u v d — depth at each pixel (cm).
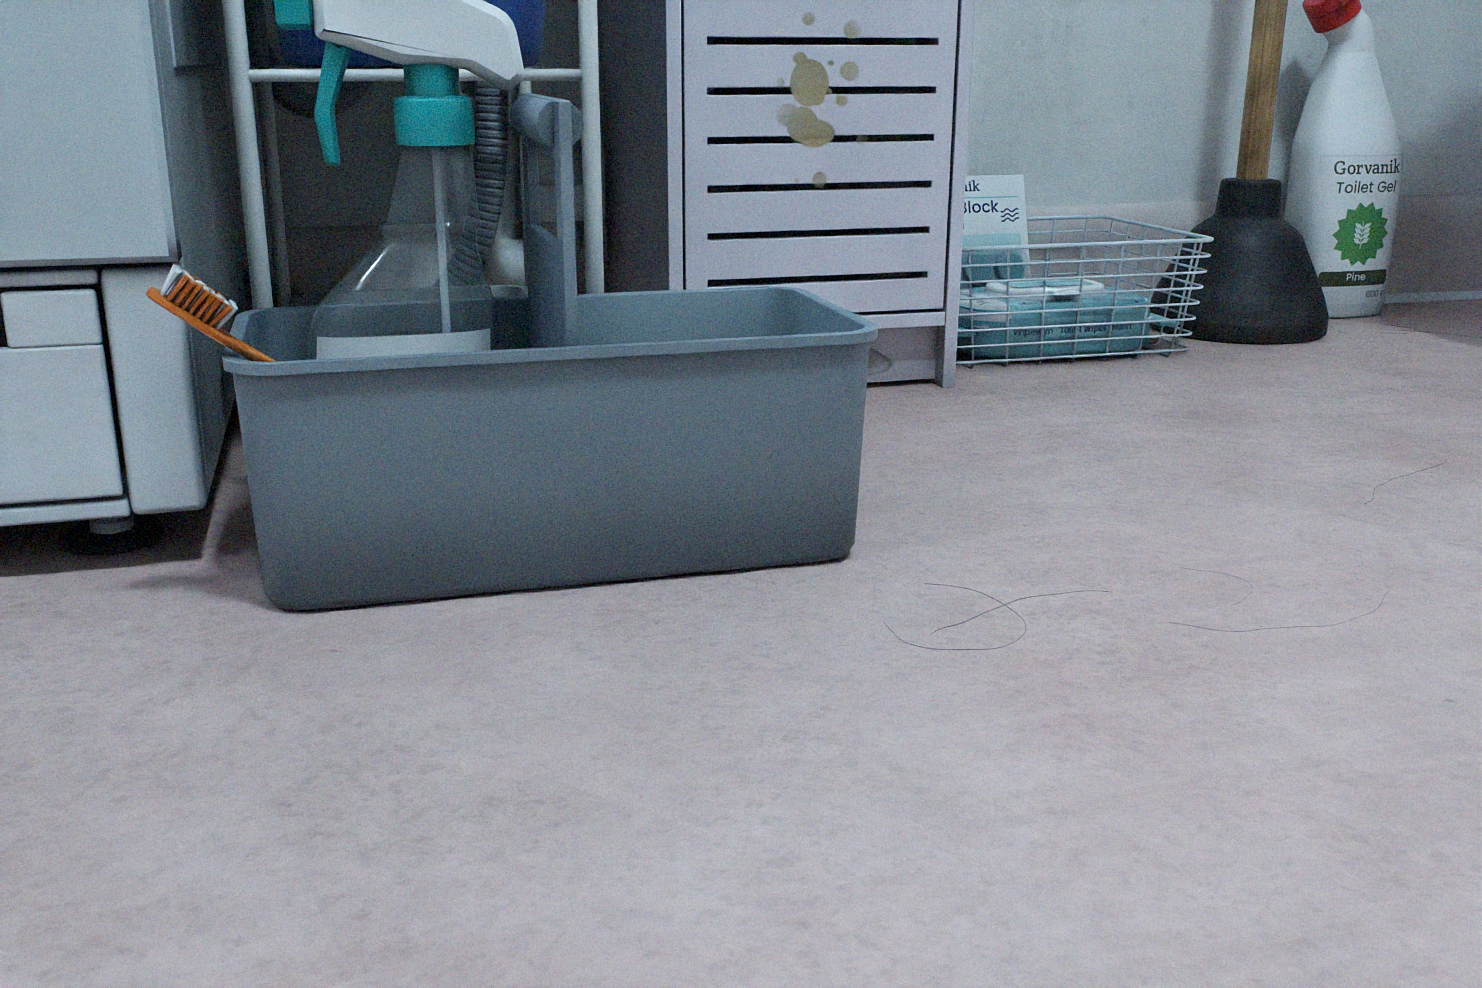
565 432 53.8
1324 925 34.5
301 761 42.5
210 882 36.3
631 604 54.6
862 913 35.0
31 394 54.7
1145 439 78.2
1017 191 108.5
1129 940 33.9
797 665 49.2
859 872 36.7
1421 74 117.9
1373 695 46.9
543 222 96.8
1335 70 109.2
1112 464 73.4
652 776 41.6
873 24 82.0
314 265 97.4
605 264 102.8
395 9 53.9
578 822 39.1
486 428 52.9
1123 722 45.0
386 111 97.1
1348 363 97.6
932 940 33.9
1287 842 38.1
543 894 35.7
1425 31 116.8
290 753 42.9
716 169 82.1
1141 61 110.9
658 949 33.6
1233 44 112.5
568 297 52.7
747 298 66.1
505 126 90.5
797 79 81.8
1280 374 94.2
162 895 35.7
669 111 80.3
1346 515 65.3
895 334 89.4
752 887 36.1
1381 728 44.6
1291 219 113.6
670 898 35.6
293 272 97.2
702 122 81.1
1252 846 38.0
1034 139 110.4
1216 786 41.1
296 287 97.6
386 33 54.1
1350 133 109.5
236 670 48.7
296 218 97.6
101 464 56.2
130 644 50.9
